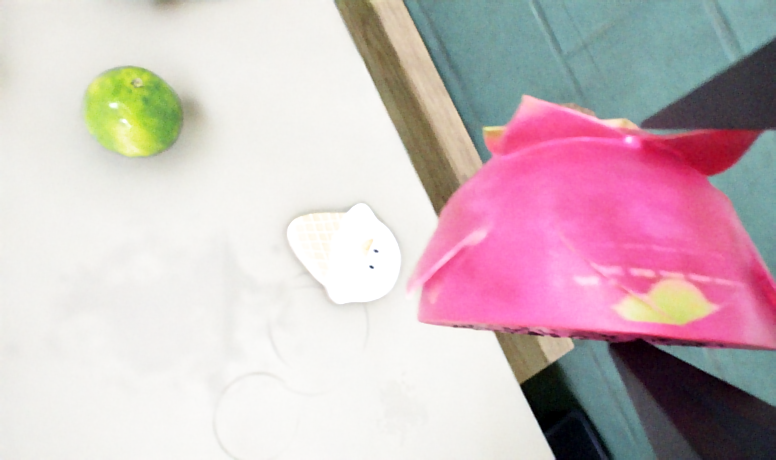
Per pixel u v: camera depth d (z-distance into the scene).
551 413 1.008
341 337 0.501
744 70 0.110
